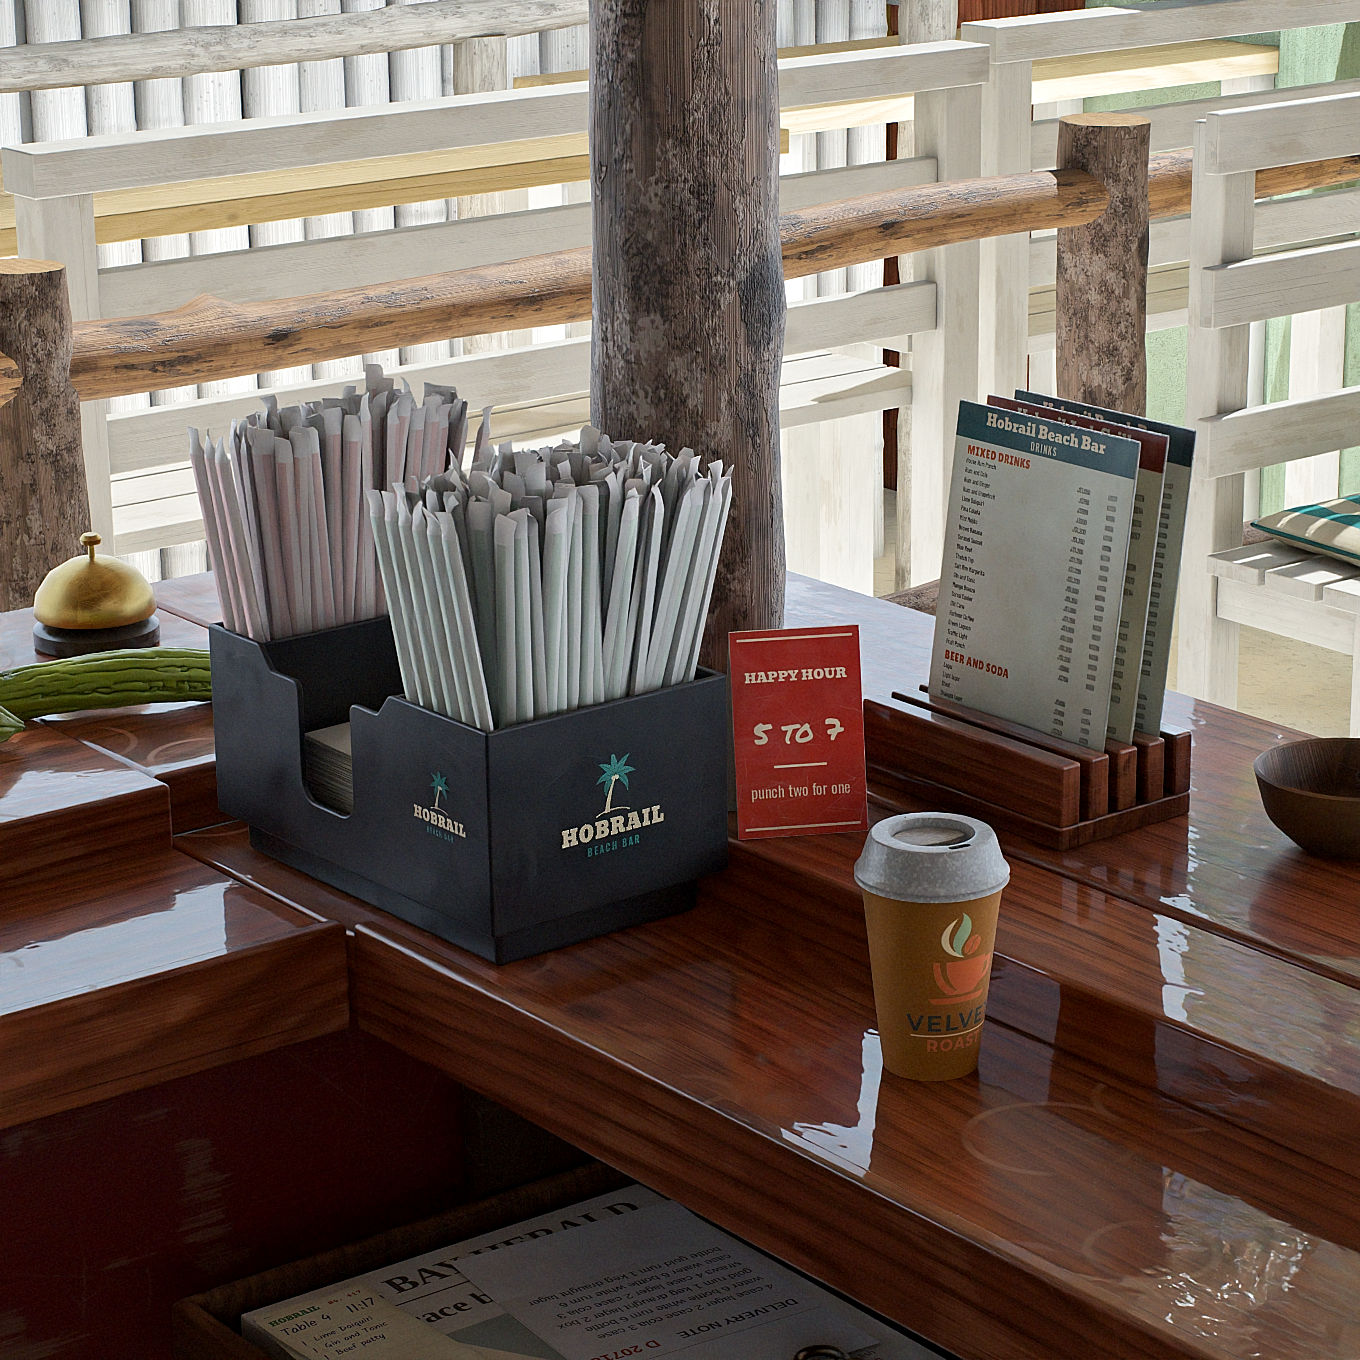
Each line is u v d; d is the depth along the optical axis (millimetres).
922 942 1720
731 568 2065
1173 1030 1717
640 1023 1828
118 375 3758
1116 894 1898
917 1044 1743
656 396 2032
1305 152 4572
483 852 1870
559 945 1927
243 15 5892
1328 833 1908
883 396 5111
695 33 1967
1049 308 5685
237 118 5878
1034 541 2003
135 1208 1971
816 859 1946
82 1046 1861
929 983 1728
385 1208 2082
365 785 1951
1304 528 4610
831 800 1985
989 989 1822
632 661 1920
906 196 4426
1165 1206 1611
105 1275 1968
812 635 1975
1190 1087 1715
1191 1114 1708
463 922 1899
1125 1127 1695
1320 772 1992
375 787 1943
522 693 1869
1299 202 5703
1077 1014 1771
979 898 1717
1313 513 4648
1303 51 6316
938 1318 1594
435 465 2070
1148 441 1958
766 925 1961
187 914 1990
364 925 1948
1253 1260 1557
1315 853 1936
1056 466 1985
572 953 1924
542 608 1857
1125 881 1907
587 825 1903
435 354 6236
